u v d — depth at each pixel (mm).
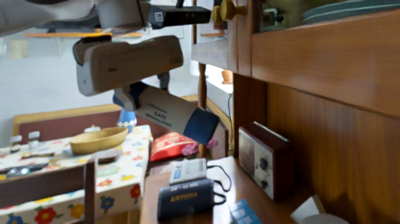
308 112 682
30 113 1702
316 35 172
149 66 440
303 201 621
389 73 117
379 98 122
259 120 926
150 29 2059
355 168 517
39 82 1745
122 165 1063
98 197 873
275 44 232
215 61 476
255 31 299
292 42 203
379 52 123
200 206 581
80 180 782
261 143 679
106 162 1082
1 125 1642
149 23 458
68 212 833
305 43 185
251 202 623
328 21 163
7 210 779
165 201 563
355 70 137
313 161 657
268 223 548
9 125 1660
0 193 699
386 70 119
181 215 576
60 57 1804
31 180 730
